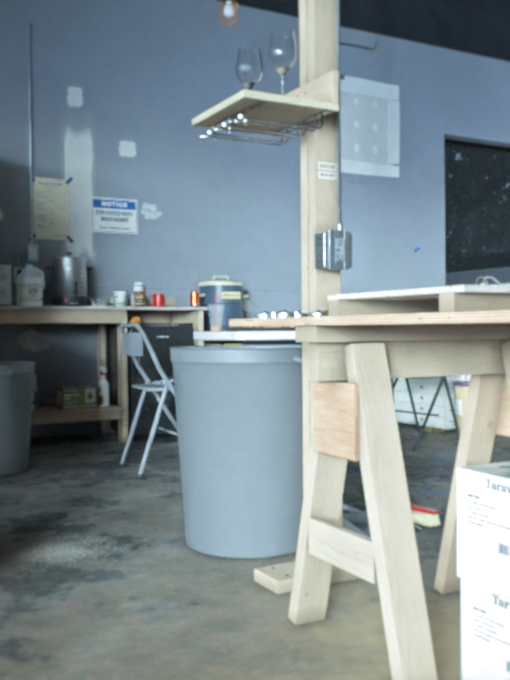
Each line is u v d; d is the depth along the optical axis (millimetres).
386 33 7050
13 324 5534
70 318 5144
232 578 2400
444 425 5585
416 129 7225
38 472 4230
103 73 5821
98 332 5749
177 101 6102
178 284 6124
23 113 5550
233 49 6327
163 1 6038
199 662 1797
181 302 6138
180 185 6123
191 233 6171
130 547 2753
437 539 2819
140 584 2352
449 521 2206
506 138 7763
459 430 5109
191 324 6180
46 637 1952
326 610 2120
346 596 2229
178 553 2674
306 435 2396
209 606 2159
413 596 1691
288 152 6581
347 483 3851
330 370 1795
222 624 2027
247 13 6383
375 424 1749
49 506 3408
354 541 1777
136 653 1850
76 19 5721
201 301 5950
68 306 5107
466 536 1638
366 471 1732
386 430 1759
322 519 1967
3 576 2441
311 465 1934
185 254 6149
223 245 6305
